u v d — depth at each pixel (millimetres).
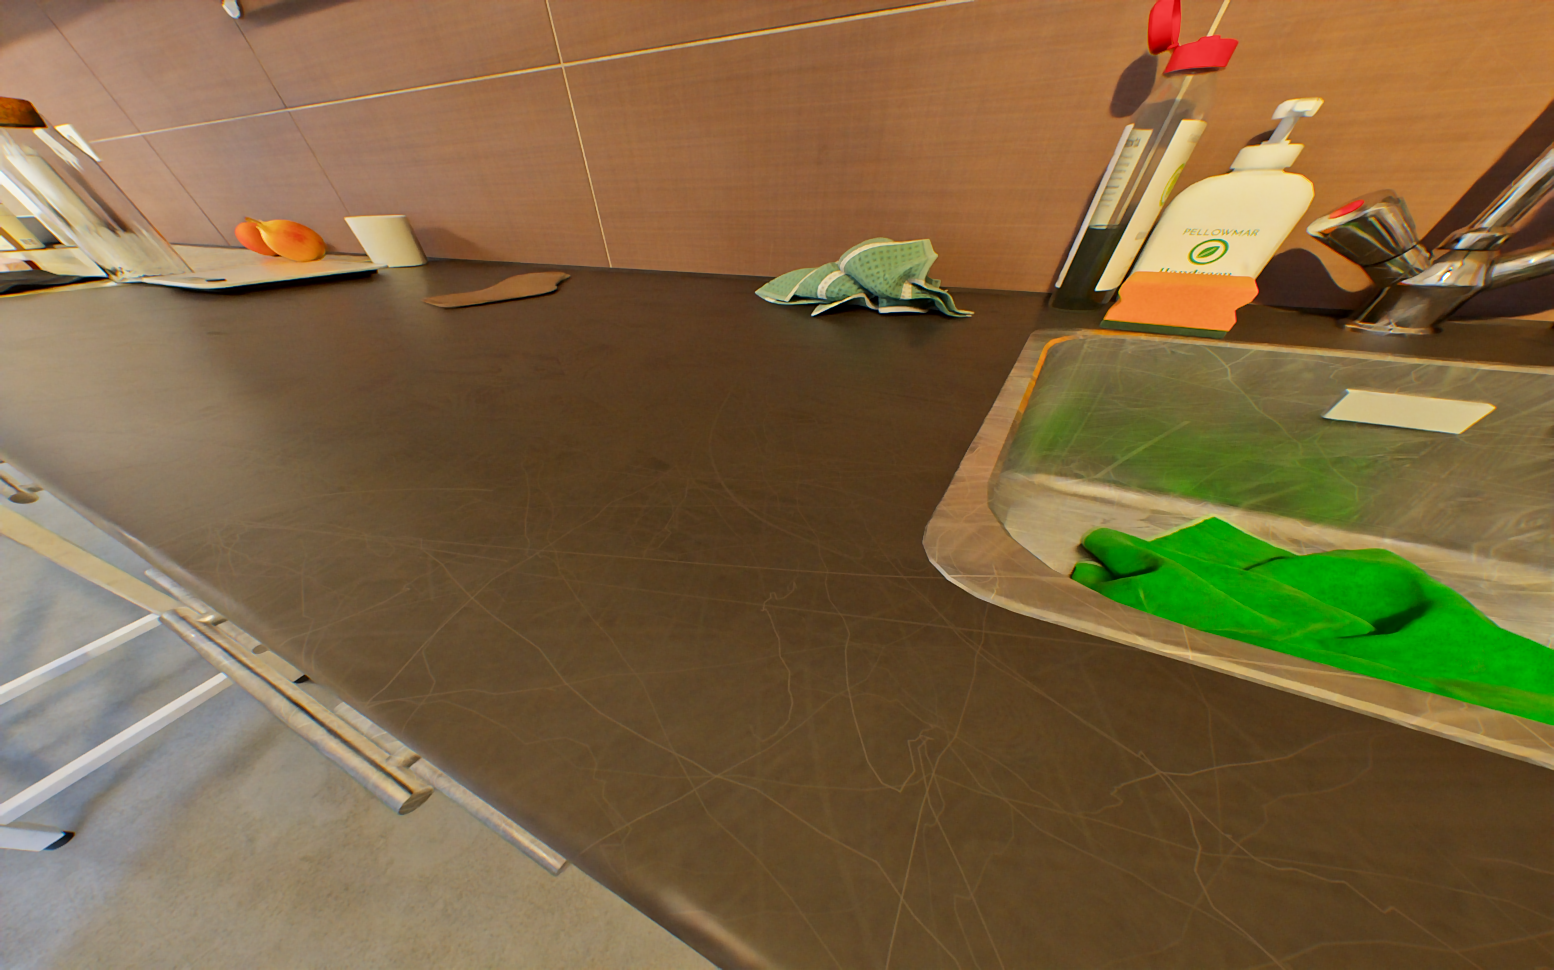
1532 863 77
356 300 525
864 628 120
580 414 241
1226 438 362
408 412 247
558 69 539
